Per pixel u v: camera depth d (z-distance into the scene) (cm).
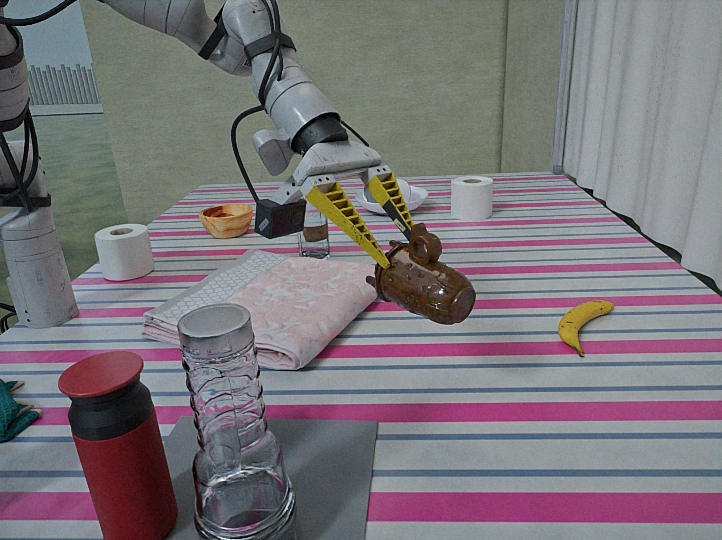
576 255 121.5
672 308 96.4
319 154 63.4
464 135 329.9
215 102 330.7
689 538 53.1
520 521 55.9
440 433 69.0
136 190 354.5
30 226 95.6
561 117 187.2
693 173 113.3
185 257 133.4
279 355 84.4
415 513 57.6
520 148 281.4
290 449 67.3
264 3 67.7
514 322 94.7
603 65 158.2
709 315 93.4
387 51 314.6
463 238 135.6
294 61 68.5
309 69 320.6
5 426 72.3
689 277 107.9
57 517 59.6
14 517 60.0
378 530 55.8
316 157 62.7
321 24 311.1
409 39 311.5
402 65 317.0
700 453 63.5
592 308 92.9
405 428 70.3
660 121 122.8
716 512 55.8
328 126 65.6
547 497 58.7
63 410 77.8
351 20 309.5
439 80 318.9
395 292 61.9
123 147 344.2
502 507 57.7
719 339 86.2
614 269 113.4
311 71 320.9
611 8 151.8
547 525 55.3
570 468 62.4
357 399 76.5
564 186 176.3
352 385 79.7
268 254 118.6
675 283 105.7
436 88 320.7
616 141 146.3
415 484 61.3
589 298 101.7
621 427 68.3
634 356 83.0
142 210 359.4
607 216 145.7
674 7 116.0
